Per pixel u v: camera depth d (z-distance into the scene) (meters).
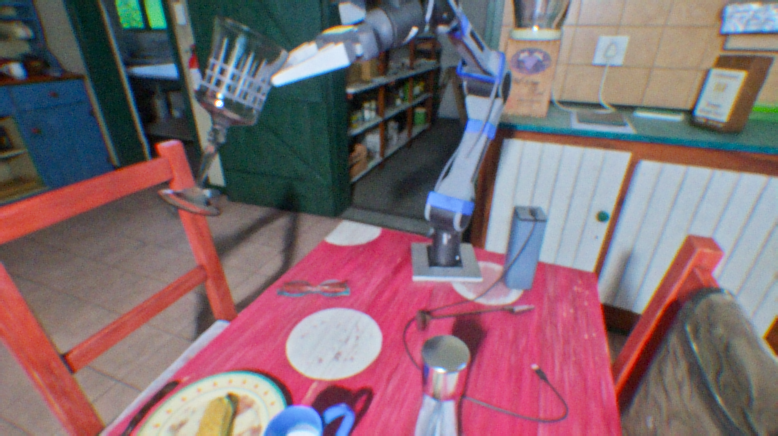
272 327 0.678
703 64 1.595
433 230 0.822
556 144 1.454
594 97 1.795
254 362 0.607
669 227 1.409
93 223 2.582
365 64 3.007
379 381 0.577
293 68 0.421
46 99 2.797
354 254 0.900
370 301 0.746
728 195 1.287
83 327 1.694
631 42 1.654
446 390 0.379
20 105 2.664
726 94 1.326
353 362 0.609
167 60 4.471
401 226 2.589
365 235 0.983
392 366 0.603
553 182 1.511
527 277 0.769
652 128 1.409
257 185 2.722
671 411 0.384
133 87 4.697
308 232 2.499
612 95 1.765
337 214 2.706
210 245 0.982
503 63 0.712
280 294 0.757
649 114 1.599
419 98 4.349
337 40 0.469
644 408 0.443
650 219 1.427
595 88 1.778
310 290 0.767
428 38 4.462
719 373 0.362
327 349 0.633
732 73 1.303
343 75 2.413
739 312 0.388
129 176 0.779
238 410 0.523
